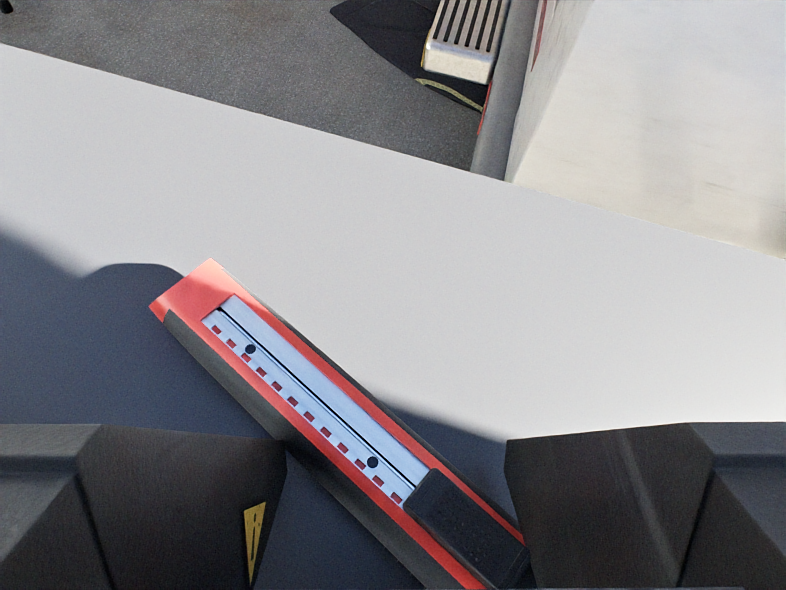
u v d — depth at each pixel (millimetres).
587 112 507
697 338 184
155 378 159
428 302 181
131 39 1346
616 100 487
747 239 610
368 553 141
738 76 438
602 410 167
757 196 548
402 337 173
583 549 81
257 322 143
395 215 198
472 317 179
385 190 203
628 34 430
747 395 175
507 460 137
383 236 192
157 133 206
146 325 167
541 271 191
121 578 56
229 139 208
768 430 51
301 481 148
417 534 120
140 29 1368
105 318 167
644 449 61
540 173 597
